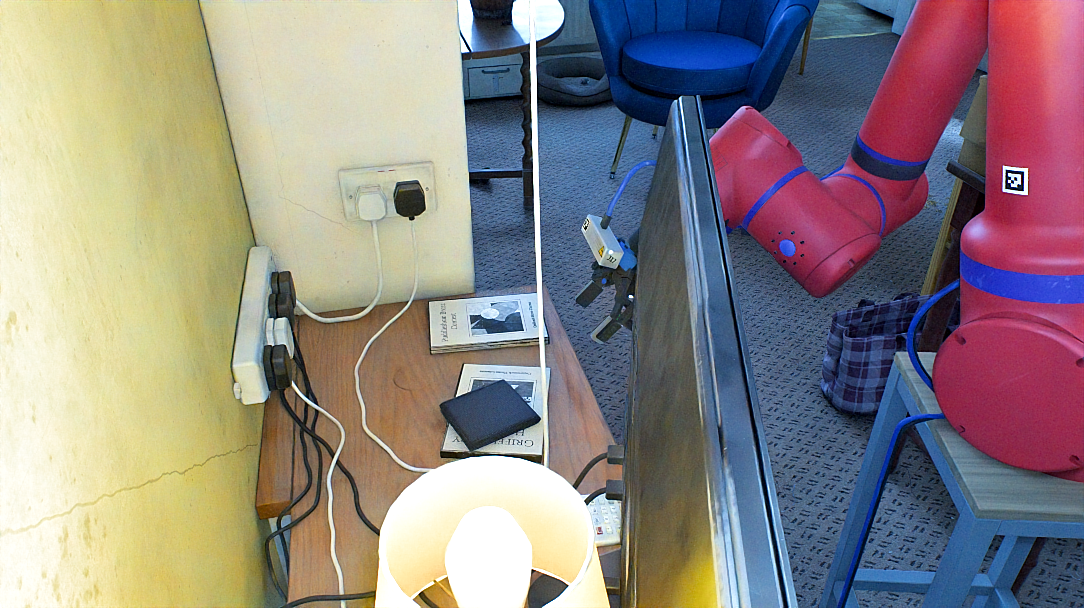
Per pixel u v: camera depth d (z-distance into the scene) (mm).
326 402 1148
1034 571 1518
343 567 905
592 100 3689
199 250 876
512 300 1342
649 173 3077
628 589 568
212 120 1049
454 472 418
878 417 1173
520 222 2749
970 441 775
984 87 1276
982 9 797
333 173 1222
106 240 585
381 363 1223
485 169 2757
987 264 709
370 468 1036
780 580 313
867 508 1251
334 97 1161
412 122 1206
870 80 3983
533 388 1146
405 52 1148
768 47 2583
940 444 972
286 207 1236
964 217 1387
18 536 400
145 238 682
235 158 1180
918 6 840
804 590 1490
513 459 415
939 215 2752
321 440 1067
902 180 931
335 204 1251
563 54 4140
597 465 1035
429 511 429
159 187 748
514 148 3305
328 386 1178
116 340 578
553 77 3699
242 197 1204
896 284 2382
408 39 1139
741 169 921
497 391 1120
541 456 1033
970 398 757
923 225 2692
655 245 662
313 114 1167
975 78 3987
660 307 575
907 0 4569
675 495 410
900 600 1469
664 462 449
